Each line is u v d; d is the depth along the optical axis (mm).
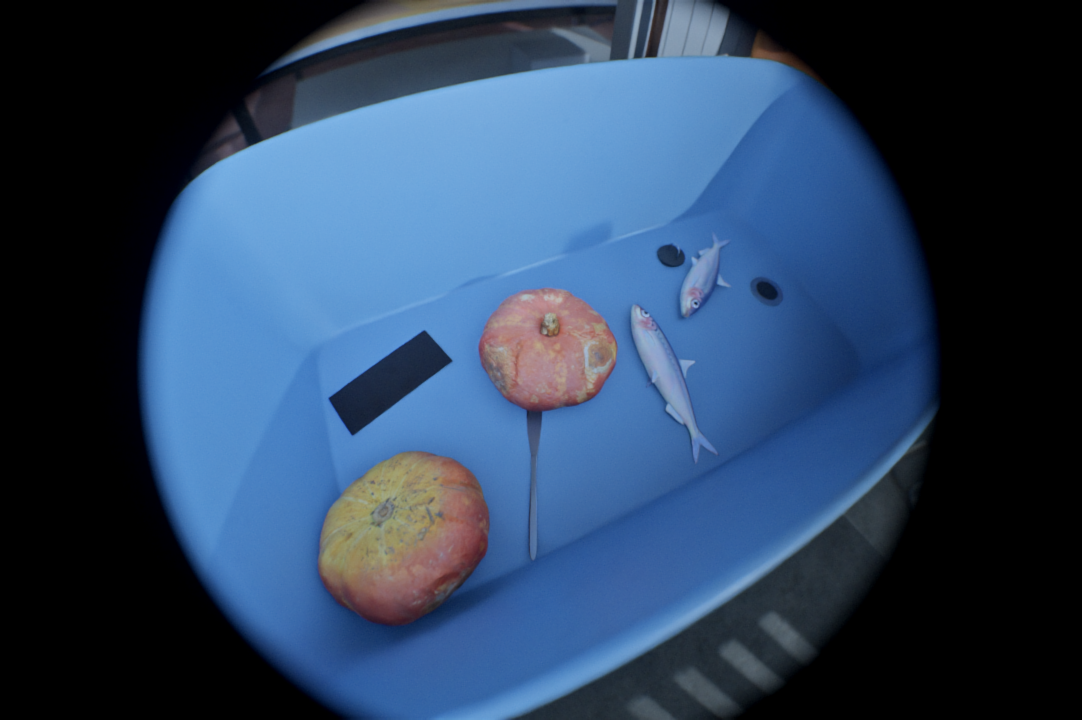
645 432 478
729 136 548
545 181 488
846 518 890
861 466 180
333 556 299
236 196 330
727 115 511
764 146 570
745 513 218
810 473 223
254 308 398
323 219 398
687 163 563
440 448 462
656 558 220
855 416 301
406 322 551
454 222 481
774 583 820
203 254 324
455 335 541
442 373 512
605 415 487
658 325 522
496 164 439
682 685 718
